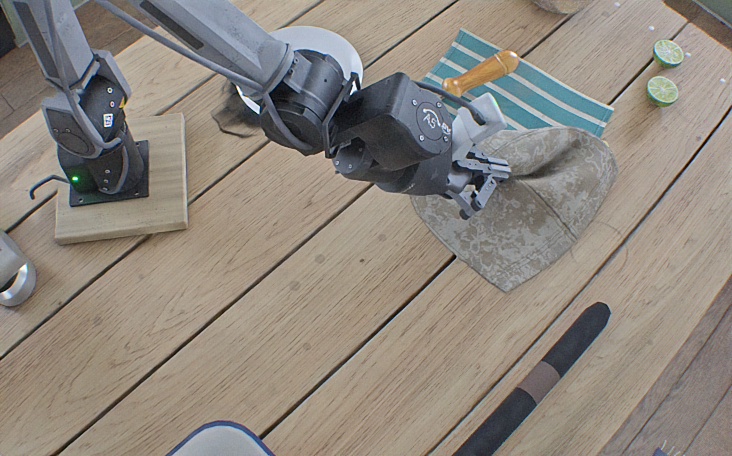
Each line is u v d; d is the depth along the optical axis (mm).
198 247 834
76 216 831
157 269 819
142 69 964
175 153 875
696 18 2277
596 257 831
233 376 759
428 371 764
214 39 564
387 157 625
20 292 776
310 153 642
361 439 728
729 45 2222
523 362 769
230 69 586
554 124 923
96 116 726
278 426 734
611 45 997
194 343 777
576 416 738
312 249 834
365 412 742
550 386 731
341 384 757
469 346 778
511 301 804
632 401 745
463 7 1026
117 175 812
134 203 840
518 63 972
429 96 619
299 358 770
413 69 966
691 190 878
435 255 832
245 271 819
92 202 835
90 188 840
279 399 748
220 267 821
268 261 826
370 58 975
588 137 869
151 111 929
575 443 724
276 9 1019
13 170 884
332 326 789
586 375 761
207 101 938
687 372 1675
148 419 734
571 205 836
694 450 1576
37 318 786
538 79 959
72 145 740
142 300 800
